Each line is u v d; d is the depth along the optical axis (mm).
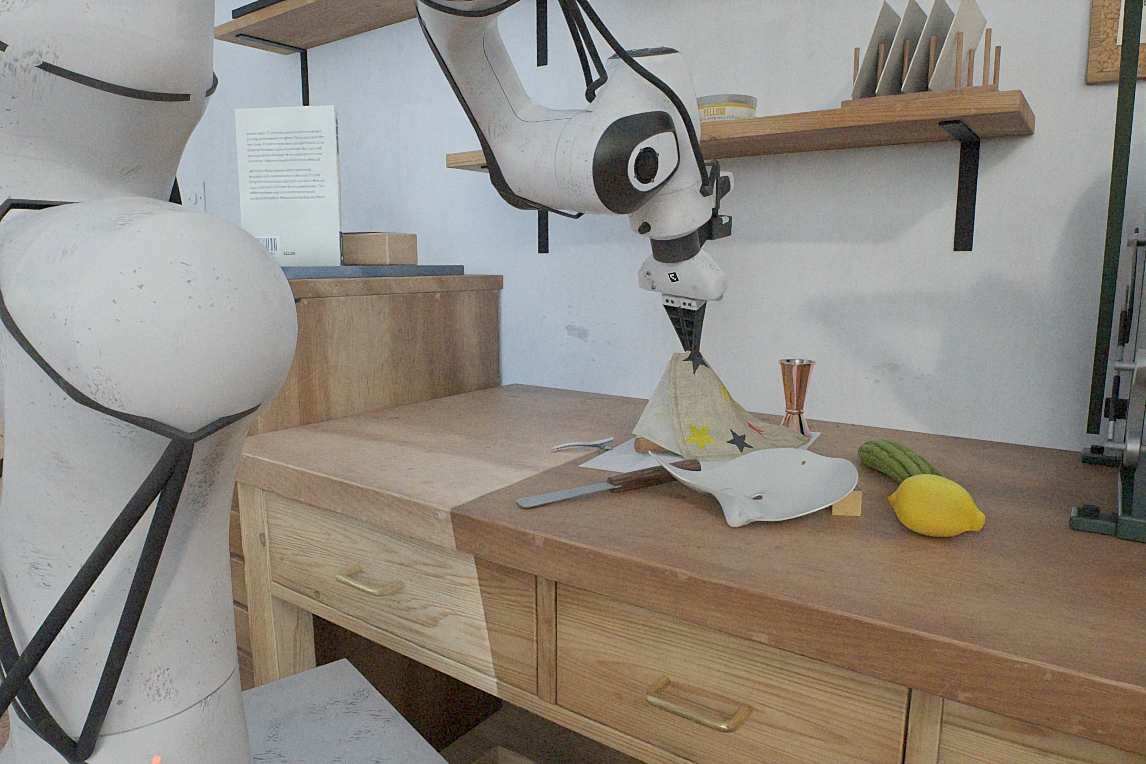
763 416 1106
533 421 1075
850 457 873
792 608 506
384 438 972
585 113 682
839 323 1050
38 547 320
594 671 644
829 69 1011
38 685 338
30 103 322
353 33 1543
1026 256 904
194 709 371
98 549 290
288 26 1489
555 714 679
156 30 326
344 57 1586
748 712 553
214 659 382
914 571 549
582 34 608
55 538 318
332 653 1161
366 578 820
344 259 1314
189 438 287
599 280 1278
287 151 1197
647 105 681
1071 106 855
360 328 1147
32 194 348
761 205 1094
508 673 708
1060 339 894
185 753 368
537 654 686
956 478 785
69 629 333
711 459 855
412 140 1498
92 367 268
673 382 893
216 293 286
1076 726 412
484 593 712
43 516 313
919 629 461
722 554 584
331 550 852
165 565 347
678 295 842
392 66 1504
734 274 1133
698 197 759
